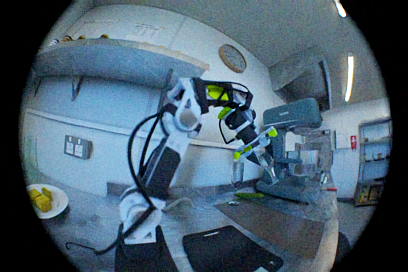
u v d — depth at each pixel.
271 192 0.517
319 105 0.396
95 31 0.254
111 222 0.171
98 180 0.309
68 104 0.237
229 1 0.442
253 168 0.782
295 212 0.287
